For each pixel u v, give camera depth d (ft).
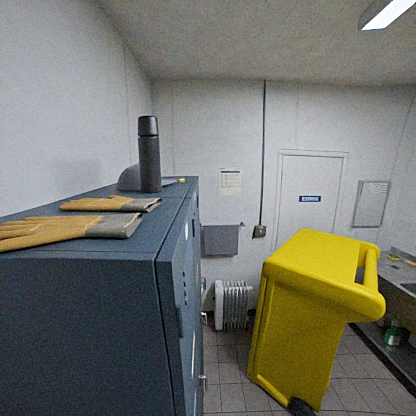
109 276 0.757
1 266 0.740
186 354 1.126
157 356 0.887
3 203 1.366
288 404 4.660
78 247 0.828
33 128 1.616
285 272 3.829
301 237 5.159
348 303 3.072
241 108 5.743
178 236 0.990
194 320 1.993
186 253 1.312
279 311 4.153
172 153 6.082
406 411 4.662
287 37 3.418
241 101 5.685
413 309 4.535
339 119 5.834
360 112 5.776
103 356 0.886
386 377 5.274
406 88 5.610
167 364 0.906
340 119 5.834
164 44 3.639
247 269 7.240
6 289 0.771
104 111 2.887
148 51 3.867
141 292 0.779
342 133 5.956
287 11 2.832
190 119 5.813
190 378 1.333
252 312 7.809
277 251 4.442
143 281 0.764
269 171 6.282
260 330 4.577
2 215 1.358
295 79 5.300
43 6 1.781
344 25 3.152
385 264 5.988
